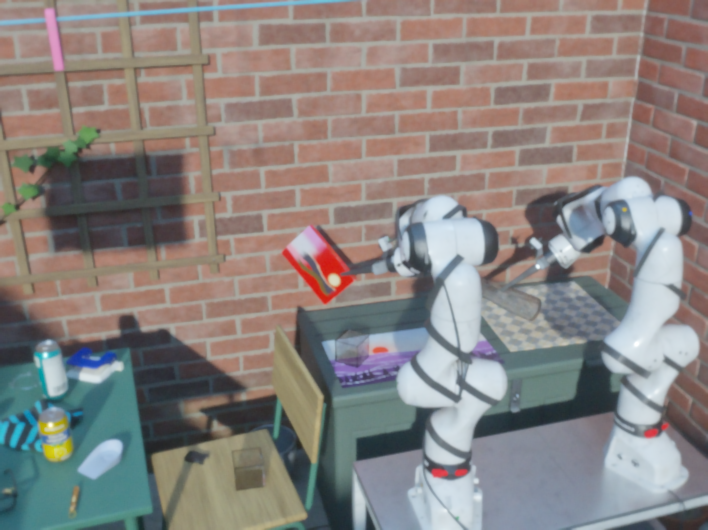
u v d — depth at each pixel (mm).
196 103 2272
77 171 2258
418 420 2278
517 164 2663
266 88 2324
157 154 2319
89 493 1618
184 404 2691
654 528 2064
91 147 2256
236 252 2514
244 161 2396
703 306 2433
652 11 2517
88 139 2209
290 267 2586
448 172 2605
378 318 2587
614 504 1855
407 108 2472
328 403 2266
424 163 2566
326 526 2524
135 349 2558
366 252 2642
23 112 2168
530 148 2649
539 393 2364
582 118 2655
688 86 2387
